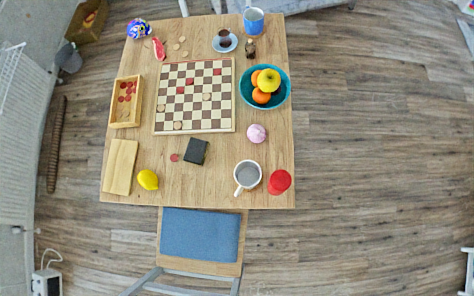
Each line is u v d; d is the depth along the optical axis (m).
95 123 1.753
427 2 1.936
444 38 1.819
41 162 1.707
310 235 1.503
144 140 0.911
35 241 1.551
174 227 1.094
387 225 1.483
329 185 1.569
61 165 1.690
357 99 1.697
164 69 0.966
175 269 1.069
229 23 1.019
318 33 1.843
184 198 0.855
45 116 1.790
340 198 1.545
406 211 1.494
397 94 1.694
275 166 0.866
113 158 0.885
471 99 1.660
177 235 1.085
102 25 1.974
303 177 1.590
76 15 1.912
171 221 1.100
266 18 1.017
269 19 1.015
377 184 1.551
